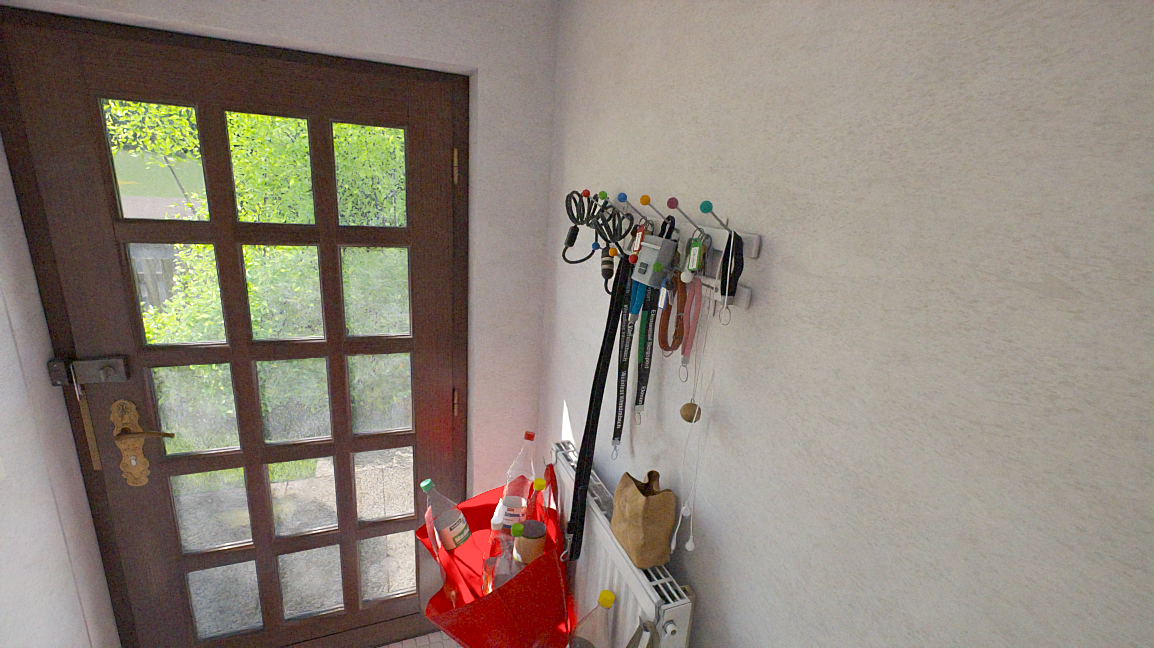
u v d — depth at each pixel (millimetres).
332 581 2288
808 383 683
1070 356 427
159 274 4116
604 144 1233
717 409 868
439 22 1373
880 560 597
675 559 1015
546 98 1532
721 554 876
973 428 497
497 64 1456
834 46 624
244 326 1503
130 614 1635
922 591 552
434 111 1527
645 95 1044
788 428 720
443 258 1659
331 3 1276
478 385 1716
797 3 674
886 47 563
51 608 1333
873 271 588
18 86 1193
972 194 489
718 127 833
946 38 505
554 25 1483
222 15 1206
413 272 1637
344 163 3760
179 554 1629
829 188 639
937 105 516
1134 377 392
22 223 1280
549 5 1463
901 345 561
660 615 884
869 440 602
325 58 1408
